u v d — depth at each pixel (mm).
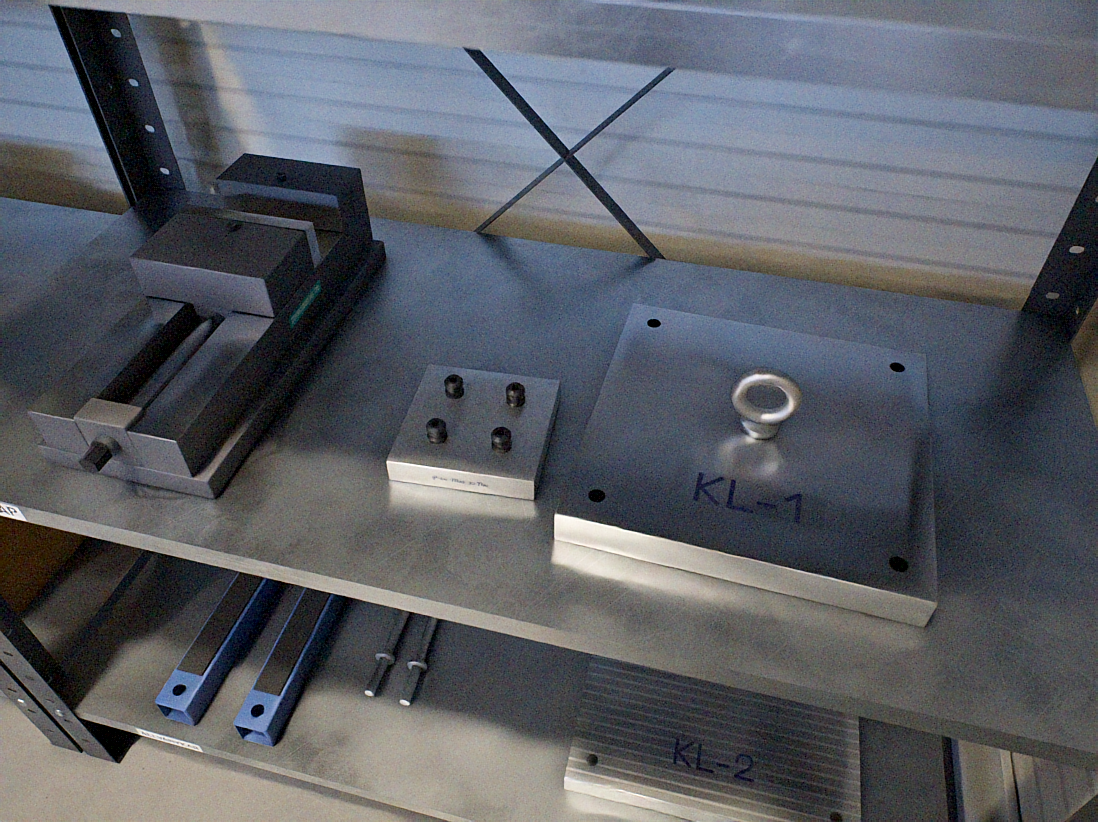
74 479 649
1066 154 778
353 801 1005
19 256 959
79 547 1104
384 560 595
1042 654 542
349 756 904
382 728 927
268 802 1004
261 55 919
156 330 684
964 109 774
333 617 1015
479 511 627
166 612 1033
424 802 869
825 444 637
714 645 547
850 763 870
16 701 965
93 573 1074
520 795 875
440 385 696
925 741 917
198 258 689
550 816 860
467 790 878
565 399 716
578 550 601
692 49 278
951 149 801
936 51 260
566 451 672
